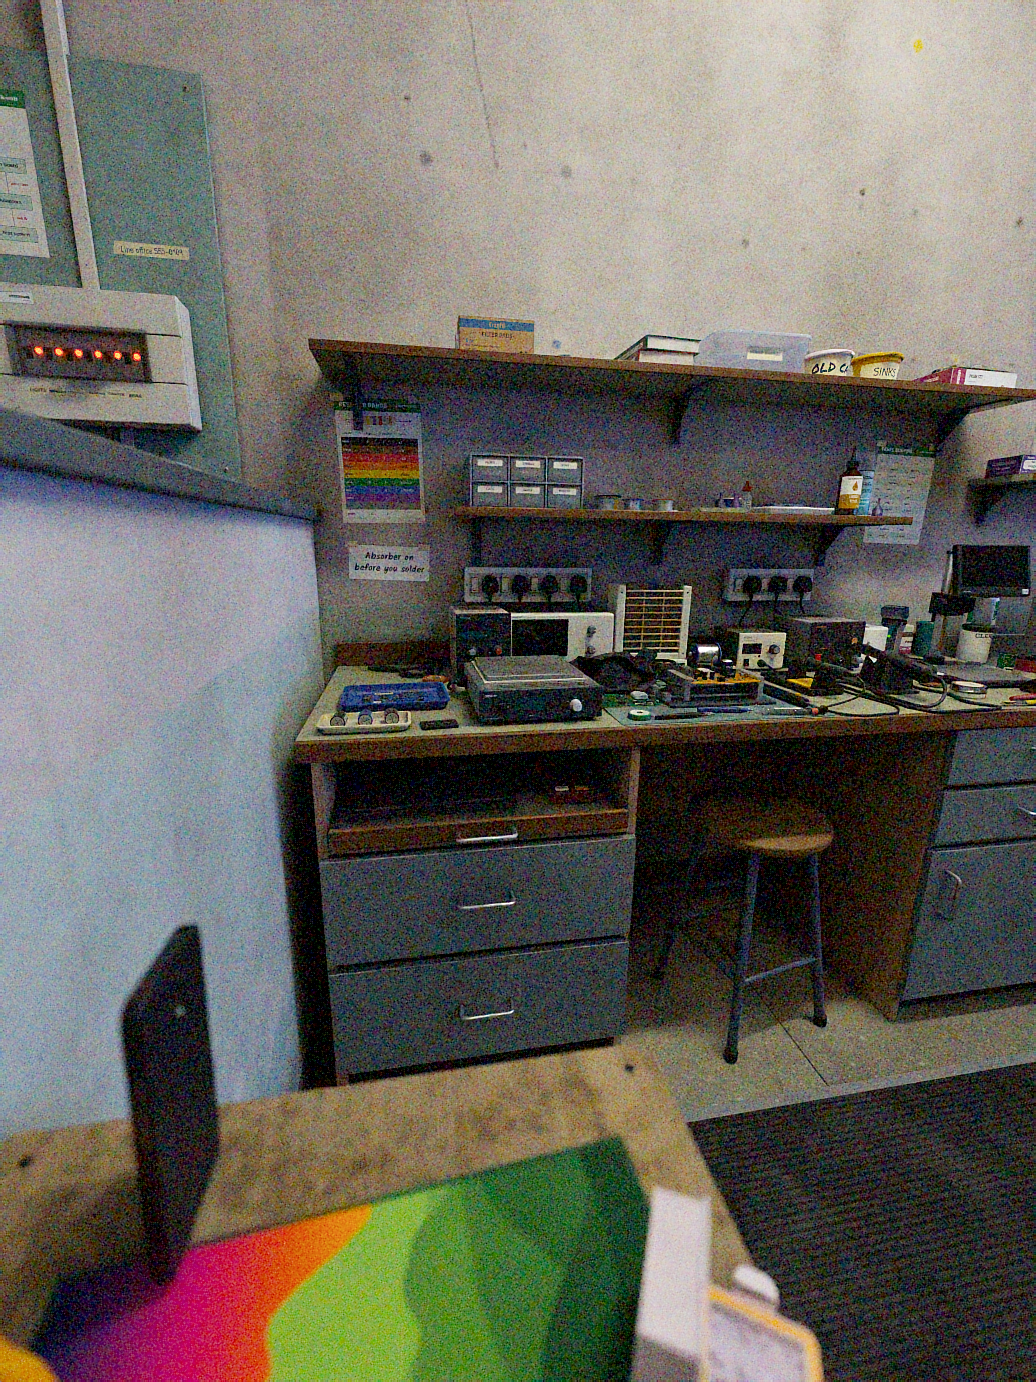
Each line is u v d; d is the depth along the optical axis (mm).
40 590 378
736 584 1618
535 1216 287
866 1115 1138
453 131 1284
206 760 663
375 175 1278
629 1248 274
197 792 633
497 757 1380
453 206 1318
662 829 1822
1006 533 1783
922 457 1671
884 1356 800
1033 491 1764
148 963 509
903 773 1301
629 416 1499
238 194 1244
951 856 1249
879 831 1374
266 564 964
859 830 1437
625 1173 307
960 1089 1195
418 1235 278
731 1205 980
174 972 267
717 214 1420
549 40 1275
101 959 435
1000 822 1251
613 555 1581
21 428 334
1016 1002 1427
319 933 1341
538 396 1449
